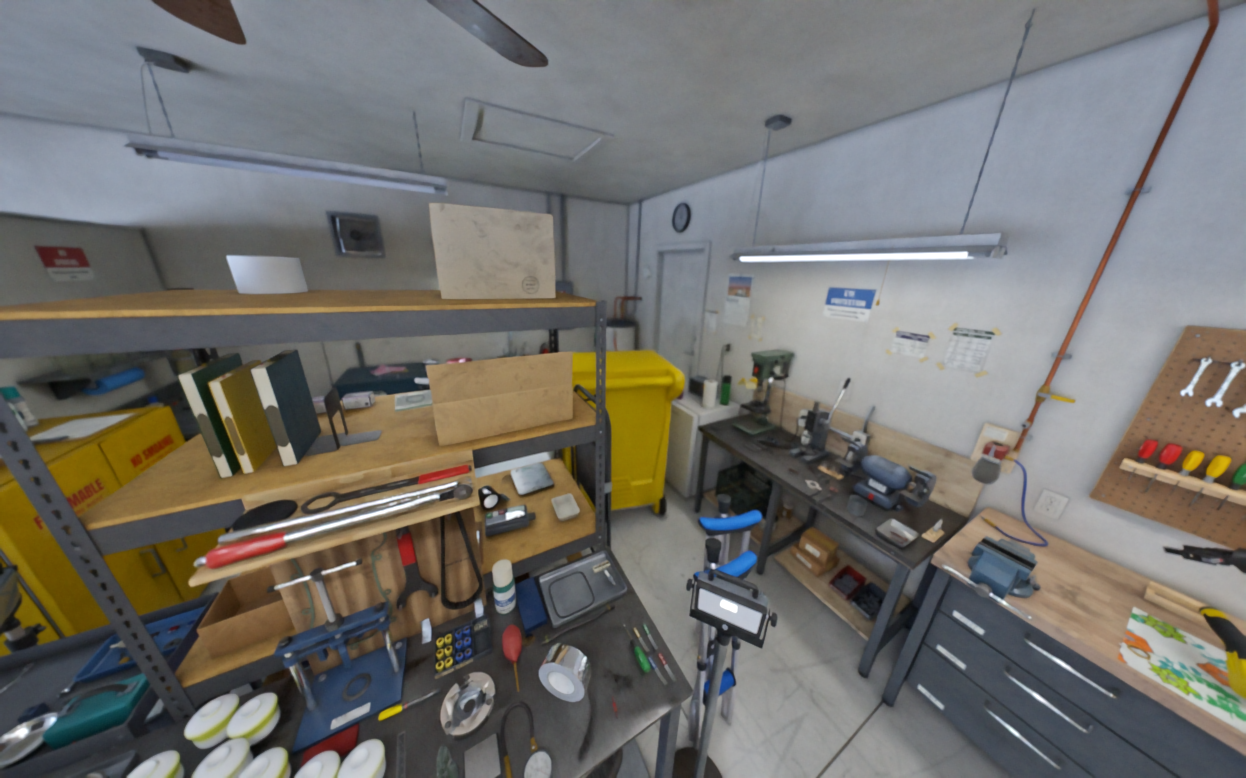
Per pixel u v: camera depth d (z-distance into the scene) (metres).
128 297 0.789
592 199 3.930
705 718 1.091
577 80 1.474
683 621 1.883
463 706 0.831
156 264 2.501
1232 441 1.042
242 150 1.552
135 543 0.702
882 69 1.323
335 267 2.997
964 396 1.602
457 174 3.076
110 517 0.683
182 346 0.653
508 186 3.468
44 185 2.182
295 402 0.916
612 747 0.771
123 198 2.345
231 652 0.887
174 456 0.898
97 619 1.366
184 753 0.738
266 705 0.762
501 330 0.939
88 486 1.398
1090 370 1.273
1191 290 1.082
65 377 1.702
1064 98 1.251
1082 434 1.308
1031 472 1.440
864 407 2.008
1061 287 1.310
